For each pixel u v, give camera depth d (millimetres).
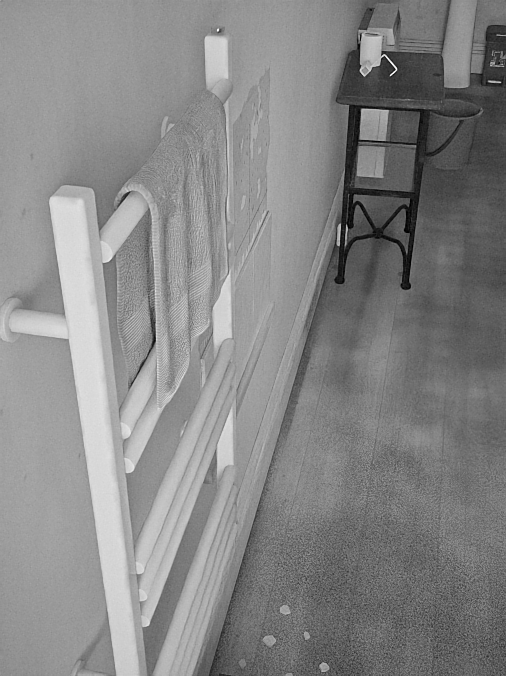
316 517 2268
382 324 3040
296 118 2264
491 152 4360
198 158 918
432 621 1999
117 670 1019
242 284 1770
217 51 1069
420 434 2548
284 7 1903
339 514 2277
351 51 3287
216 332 1309
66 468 955
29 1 740
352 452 2480
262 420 2313
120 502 862
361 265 3392
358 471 2414
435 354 2889
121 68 972
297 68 2180
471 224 3692
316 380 2765
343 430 2561
